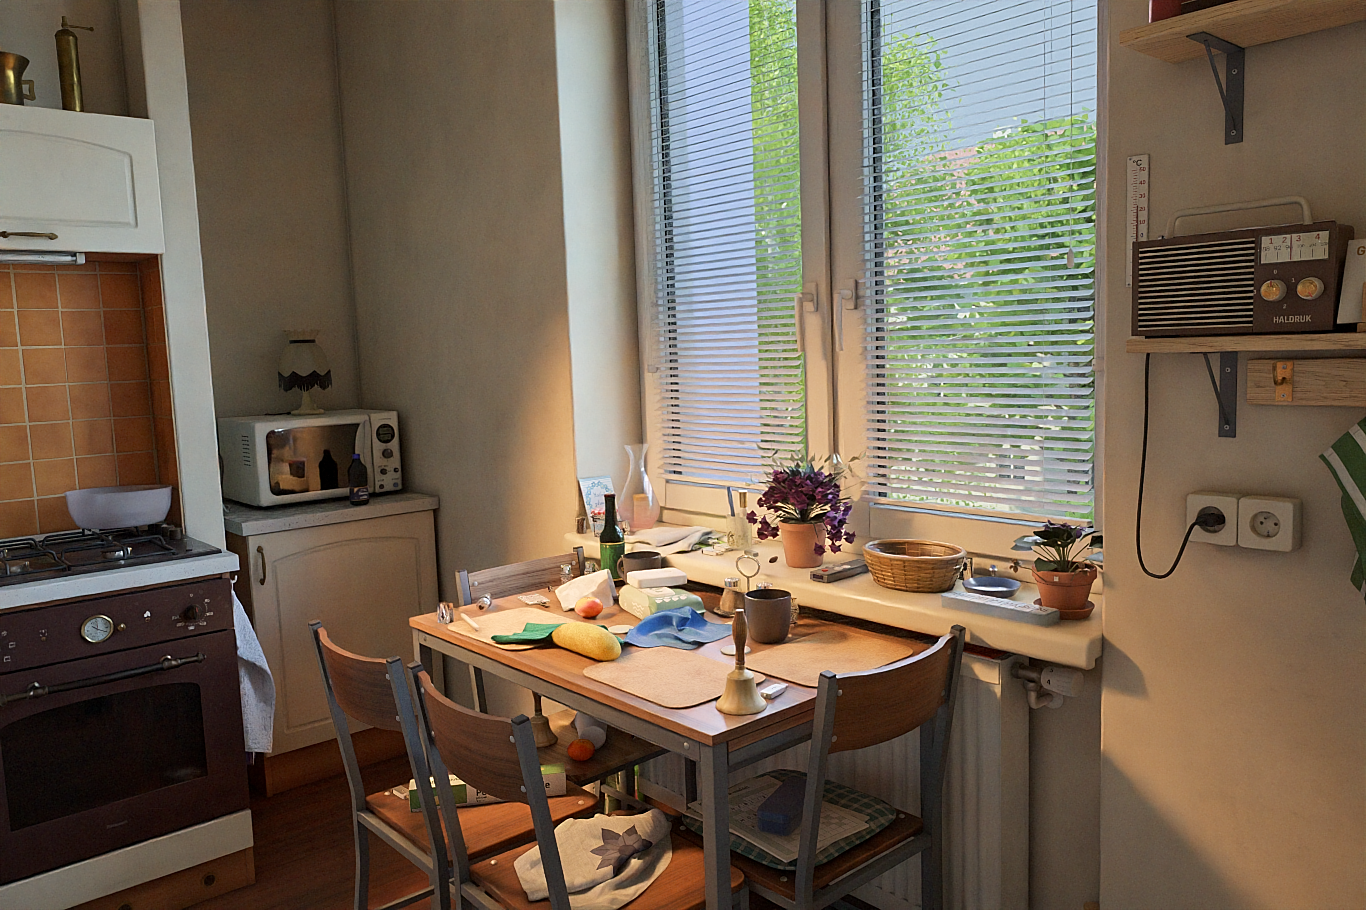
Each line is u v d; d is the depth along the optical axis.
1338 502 1.412
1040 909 1.993
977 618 1.817
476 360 3.141
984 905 1.944
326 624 3.198
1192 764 1.600
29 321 2.696
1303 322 1.319
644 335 2.852
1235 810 1.558
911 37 2.091
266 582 3.068
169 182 2.722
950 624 1.854
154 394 2.879
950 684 1.824
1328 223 1.287
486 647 2.029
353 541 3.245
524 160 2.836
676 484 2.811
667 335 2.752
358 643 3.272
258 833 2.892
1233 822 1.562
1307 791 1.478
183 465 2.787
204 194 3.413
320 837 2.855
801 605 2.143
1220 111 1.477
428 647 2.277
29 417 2.709
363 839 2.089
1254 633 1.512
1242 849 1.556
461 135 3.077
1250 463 1.493
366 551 3.271
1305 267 1.311
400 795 2.092
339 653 1.844
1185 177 1.522
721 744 1.549
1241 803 1.550
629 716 1.690
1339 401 1.387
